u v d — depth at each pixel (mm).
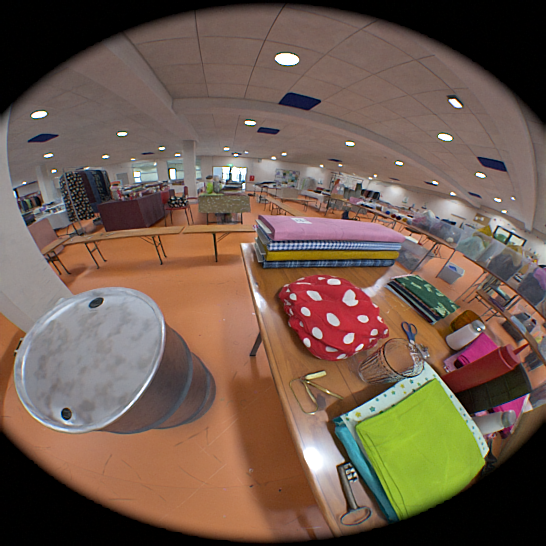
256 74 921
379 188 11028
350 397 205
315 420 172
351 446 113
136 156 6051
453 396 140
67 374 168
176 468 279
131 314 351
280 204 3488
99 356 233
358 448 109
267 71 852
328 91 1188
